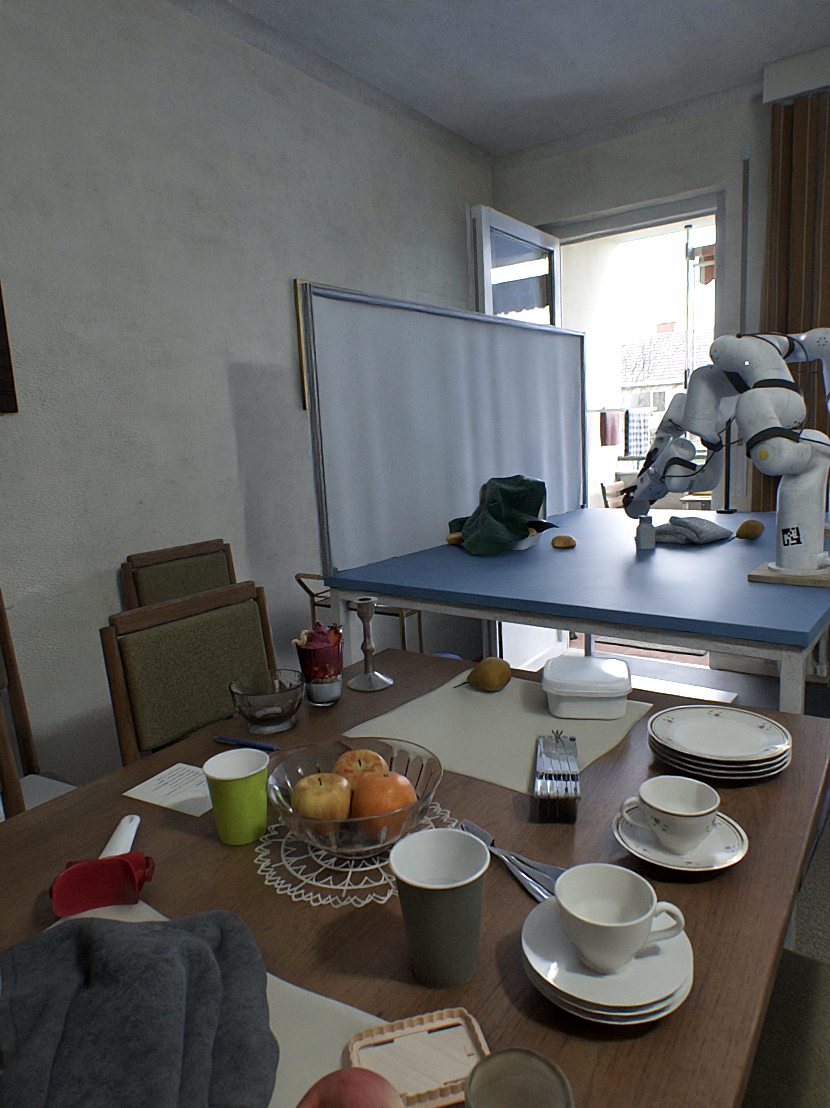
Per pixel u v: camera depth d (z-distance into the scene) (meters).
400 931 0.709
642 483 2.087
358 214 2.834
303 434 2.646
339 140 2.724
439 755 1.087
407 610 2.423
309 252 2.624
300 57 2.519
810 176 2.758
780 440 1.514
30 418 1.838
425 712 1.256
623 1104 0.517
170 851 0.869
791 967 1.012
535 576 1.795
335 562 1.989
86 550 1.980
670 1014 0.593
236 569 2.419
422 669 1.486
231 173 2.318
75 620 1.964
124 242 2.026
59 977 0.642
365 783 0.825
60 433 1.904
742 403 1.581
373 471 2.083
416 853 0.680
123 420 2.051
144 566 2.061
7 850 0.890
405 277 3.106
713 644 1.339
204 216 2.242
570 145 3.412
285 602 2.614
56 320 1.880
